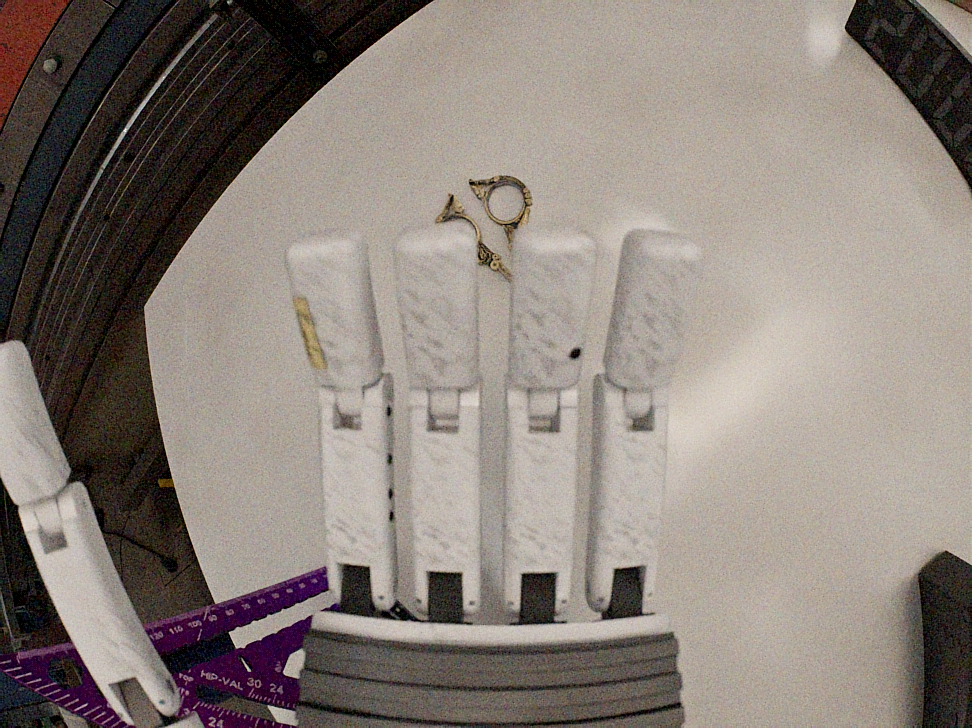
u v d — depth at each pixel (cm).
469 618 19.5
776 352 16.1
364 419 7.7
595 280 19.9
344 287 6.3
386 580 7.7
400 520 21.9
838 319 15.0
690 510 16.6
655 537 7.5
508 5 25.6
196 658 101.8
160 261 72.0
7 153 34.2
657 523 7.5
